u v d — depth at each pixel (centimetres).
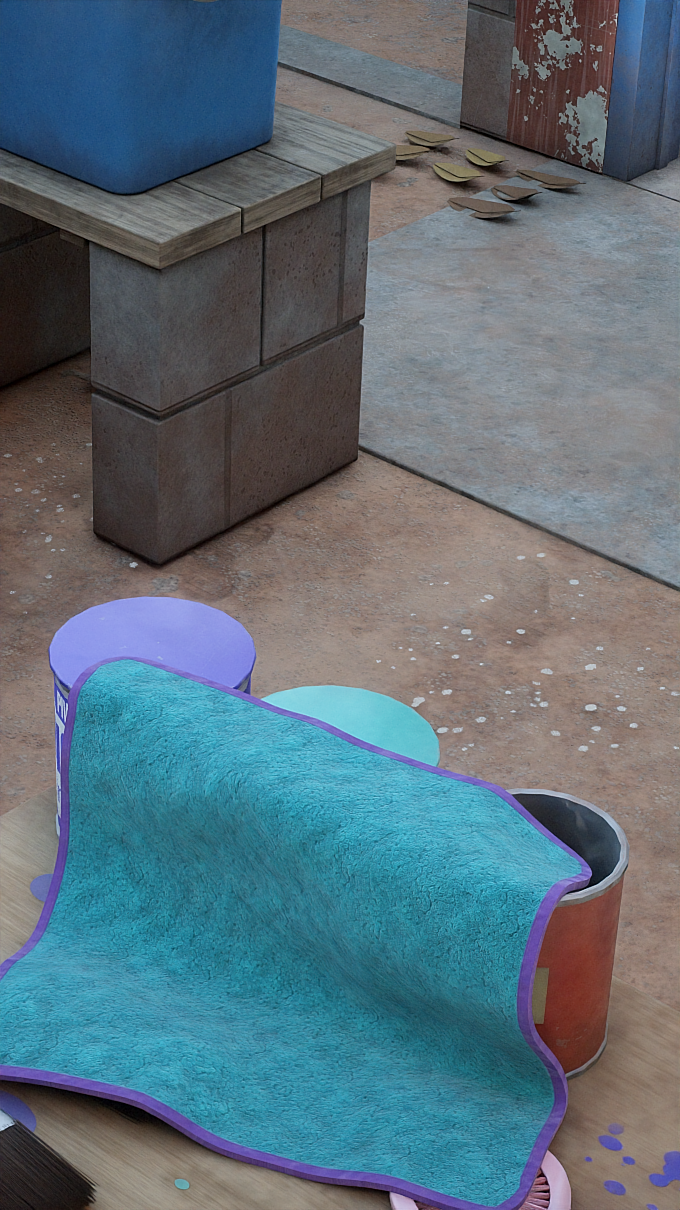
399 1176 124.3
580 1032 131.2
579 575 322.8
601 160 429.3
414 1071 131.7
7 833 148.0
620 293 391.2
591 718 296.3
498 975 125.2
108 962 137.8
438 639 309.1
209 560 322.4
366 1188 125.4
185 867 137.9
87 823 140.3
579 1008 130.2
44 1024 131.2
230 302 309.9
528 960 124.3
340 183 316.1
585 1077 132.6
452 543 328.2
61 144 307.1
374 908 128.9
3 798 279.0
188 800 134.9
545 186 424.6
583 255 402.3
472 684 301.2
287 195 309.0
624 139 424.6
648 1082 132.5
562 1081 129.2
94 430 316.9
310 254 318.9
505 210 411.8
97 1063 128.9
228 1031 133.0
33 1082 128.6
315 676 301.3
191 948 138.1
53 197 303.7
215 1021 133.8
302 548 325.7
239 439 321.9
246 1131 127.7
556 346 375.1
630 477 343.0
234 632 144.8
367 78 463.2
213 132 310.9
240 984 136.7
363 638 308.6
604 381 366.3
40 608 311.4
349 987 134.4
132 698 137.9
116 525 321.2
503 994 125.3
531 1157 125.9
